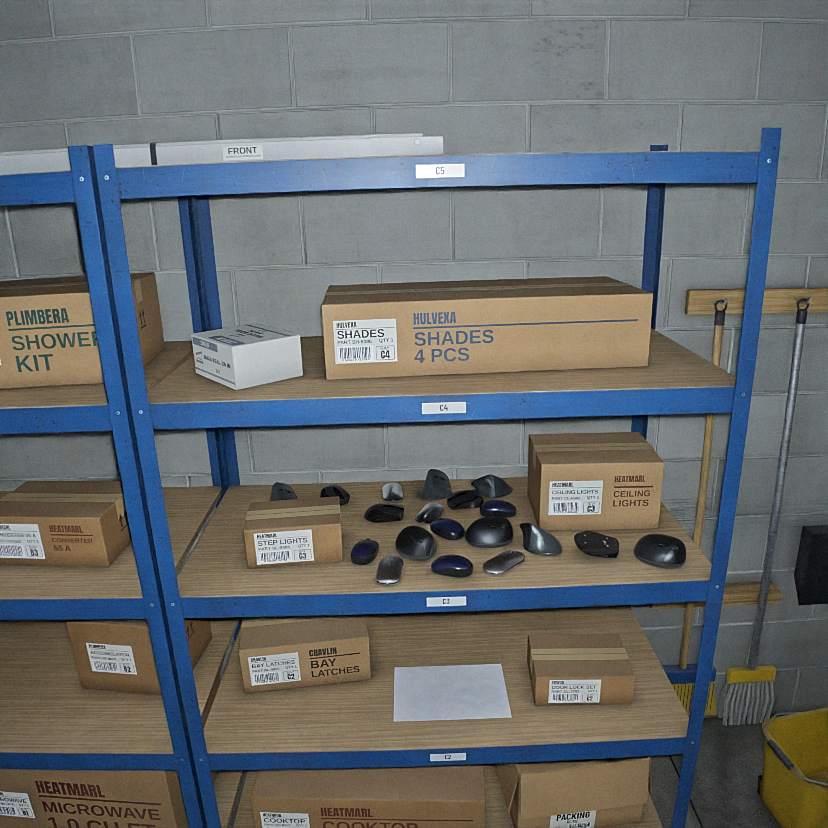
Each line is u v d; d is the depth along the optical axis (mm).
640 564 1558
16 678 1882
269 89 1754
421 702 1776
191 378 1512
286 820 1804
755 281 1279
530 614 2132
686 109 1780
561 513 1707
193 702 1569
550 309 1450
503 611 2152
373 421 1361
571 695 1737
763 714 2266
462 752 1629
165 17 1693
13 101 1748
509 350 1472
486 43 1726
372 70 1743
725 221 1873
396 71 1744
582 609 2148
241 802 2000
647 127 1795
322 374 1512
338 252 1888
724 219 1871
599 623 2075
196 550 1676
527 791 1793
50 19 1690
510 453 2083
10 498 1674
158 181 1212
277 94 1758
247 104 1765
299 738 1665
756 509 2155
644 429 1989
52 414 1347
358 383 1434
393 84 1754
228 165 1206
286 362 1473
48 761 1629
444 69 1744
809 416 2058
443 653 1965
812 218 1872
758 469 2112
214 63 1731
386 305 1425
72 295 1430
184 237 1817
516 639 2016
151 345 1692
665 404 1358
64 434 2044
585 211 1862
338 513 1627
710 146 1810
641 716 1699
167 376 1535
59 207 1837
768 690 2244
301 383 1446
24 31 1696
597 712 1719
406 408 1353
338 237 1876
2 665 1936
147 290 1680
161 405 1344
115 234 1237
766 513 2161
